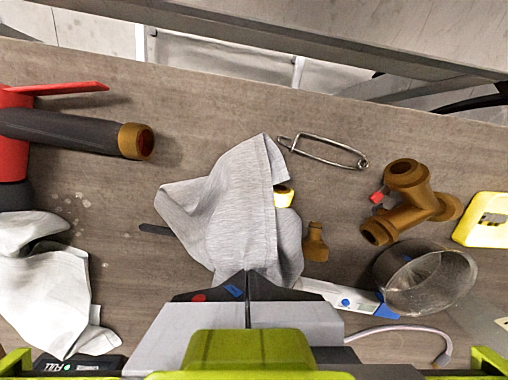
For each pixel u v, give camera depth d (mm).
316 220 211
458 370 60
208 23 159
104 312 253
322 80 948
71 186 186
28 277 213
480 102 741
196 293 86
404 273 229
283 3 137
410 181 150
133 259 222
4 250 168
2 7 801
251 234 143
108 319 258
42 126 135
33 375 61
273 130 173
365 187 197
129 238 211
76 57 147
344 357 60
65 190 187
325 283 241
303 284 227
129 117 164
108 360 277
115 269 226
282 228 172
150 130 160
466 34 148
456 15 143
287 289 90
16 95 137
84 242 210
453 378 54
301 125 172
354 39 147
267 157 164
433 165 191
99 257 219
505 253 239
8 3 797
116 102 159
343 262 235
